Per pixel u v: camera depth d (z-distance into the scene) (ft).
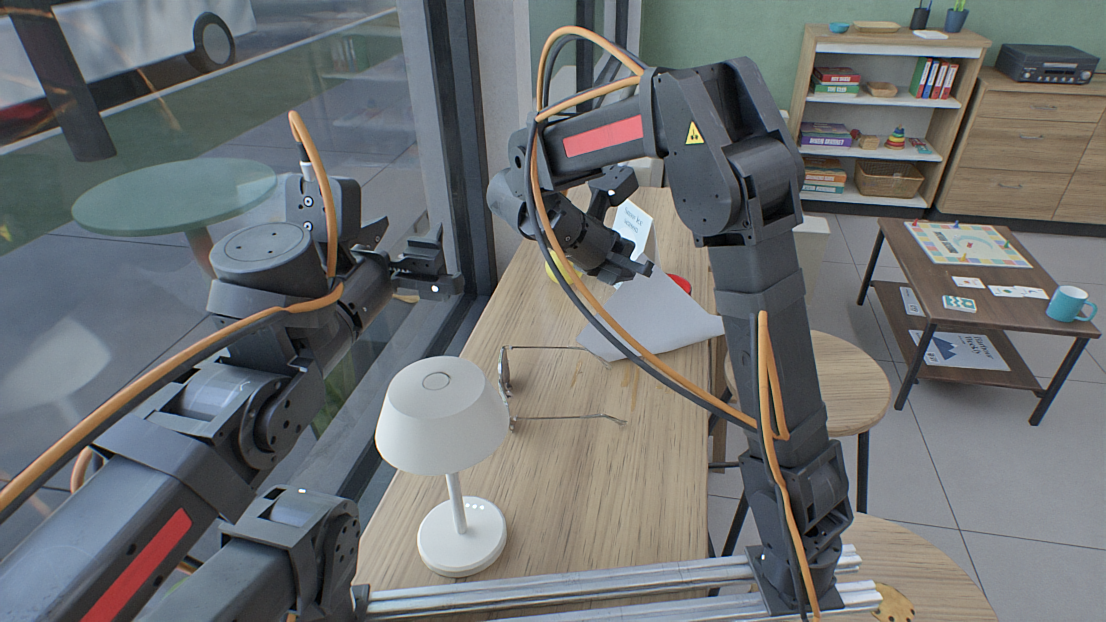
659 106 1.431
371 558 2.015
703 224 1.454
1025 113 9.856
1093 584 5.420
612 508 2.181
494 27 3.306
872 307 9.060
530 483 2.273
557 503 2.198
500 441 1.702
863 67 11.086
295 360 1.337
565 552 2.034
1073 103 9.660
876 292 8.578
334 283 1.416
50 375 7.743
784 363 1.524
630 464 2.350
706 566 1.923
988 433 6.940
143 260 10.179
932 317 6.426
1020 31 10.395
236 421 1.180
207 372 1.262
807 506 1.589
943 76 10.195
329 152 14.460
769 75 11.463
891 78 11.108
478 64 3.414
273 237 1.321
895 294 8.469
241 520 1.475
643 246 3.139
